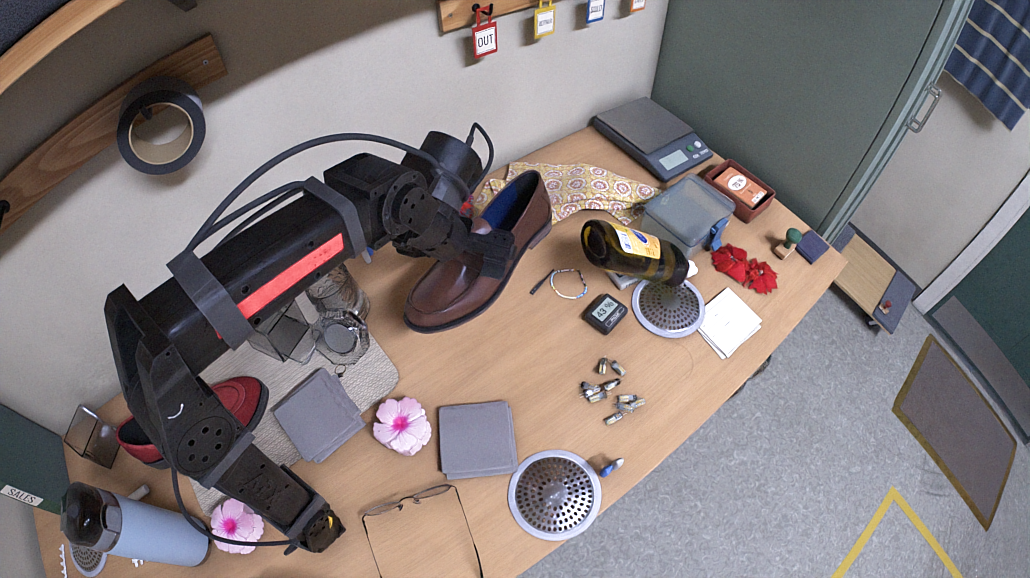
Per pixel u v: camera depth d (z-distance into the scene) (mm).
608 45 847
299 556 513
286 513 401
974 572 933
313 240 303
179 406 221
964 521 1072
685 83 946
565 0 701
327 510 476
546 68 800
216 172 544
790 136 785
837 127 681
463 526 544
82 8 149
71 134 346
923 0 405
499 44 697
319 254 316
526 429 619
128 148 371
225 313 249
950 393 1391
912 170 1411
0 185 298
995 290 1227
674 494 1318
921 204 1439
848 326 1625
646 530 1259
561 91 869
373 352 687
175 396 216
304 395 612
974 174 1144
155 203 504
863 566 1084
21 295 403
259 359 681
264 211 343
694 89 934
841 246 1716
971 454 1219
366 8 520
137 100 345
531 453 599
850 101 628
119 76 363
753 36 727
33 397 494
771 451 1369
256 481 338
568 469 577
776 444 1381
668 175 874
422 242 452
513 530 540
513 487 570
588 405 635
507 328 711
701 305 712
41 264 411
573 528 536
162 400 208
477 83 733
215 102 477
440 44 633
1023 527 952
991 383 1350
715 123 939
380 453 601
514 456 589
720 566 1170
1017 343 1170
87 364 559
